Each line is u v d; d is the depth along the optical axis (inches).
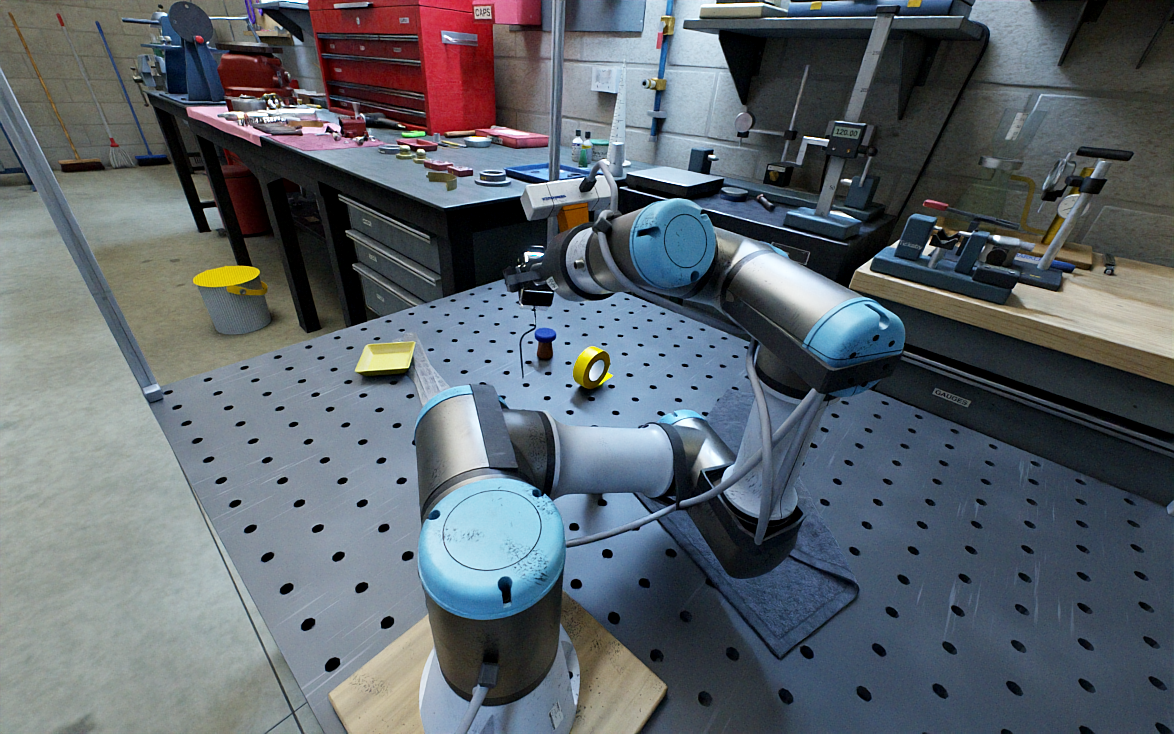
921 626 18.87
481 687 10.86
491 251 51.66
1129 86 37.73
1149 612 19.97
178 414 26.99
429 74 74.42
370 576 19.31
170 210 151.95
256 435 25.91
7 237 124.13
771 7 45.48
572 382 32.05
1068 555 22.24
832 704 16.30
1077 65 39.19
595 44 69.68
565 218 18.16
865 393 33.01
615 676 16.17
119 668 40.97
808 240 41.04
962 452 28.18
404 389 30.27
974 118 44.53
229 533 20.62
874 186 45.62
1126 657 18.29
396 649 16.49
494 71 85.91
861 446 28.28
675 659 17.26
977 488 25.67
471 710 10.65
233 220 109.20
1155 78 36.75
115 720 37.84
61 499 55.45
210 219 146.57
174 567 49.11
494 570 10.41
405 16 72.56
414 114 80.19
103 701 38.87
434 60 74.12
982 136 44.58
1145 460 28.00
